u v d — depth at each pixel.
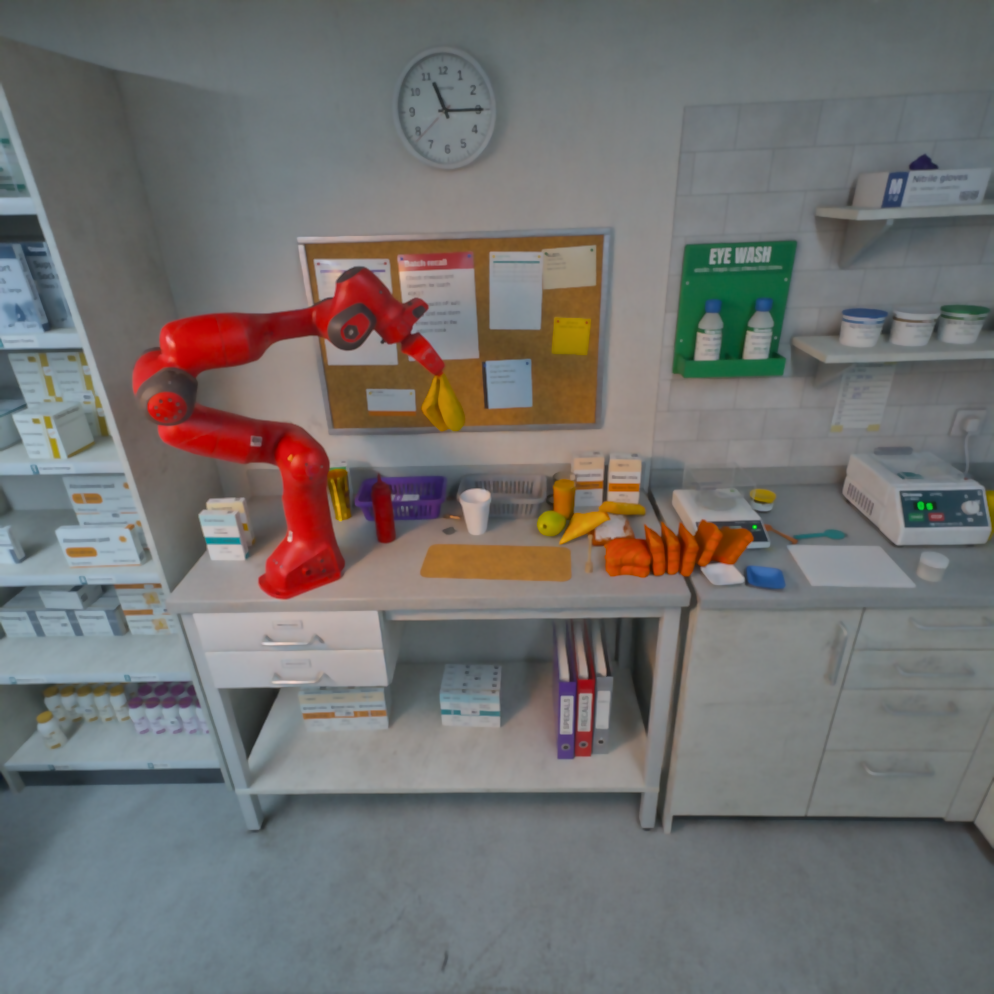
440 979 1.600
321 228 1.706
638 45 1.511
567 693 1.821
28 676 1.900
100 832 1.999
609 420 1.938
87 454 1.630
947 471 1.664
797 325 1.792
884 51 1.510
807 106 1.555
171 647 1.996
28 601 2.071
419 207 1.678
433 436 1.974
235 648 1.607
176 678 1.894
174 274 1.769
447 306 1.780
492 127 1.553
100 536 1.725
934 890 1.765
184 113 1.593
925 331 1.633
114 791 2.132
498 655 2.371
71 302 1.397
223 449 1.364
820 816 1.950
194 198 1.680
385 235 1.695
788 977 1.585
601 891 1.781
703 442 1.958
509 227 1.696
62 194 1.368
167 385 1.198
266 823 2.003
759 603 1.485
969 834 1.908
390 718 2.116
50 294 1.481
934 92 1.545
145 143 1.625
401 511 1.854
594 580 1.564
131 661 1.944
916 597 1.468
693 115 1.567
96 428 1.737
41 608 2.034
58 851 1.948
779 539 1.714
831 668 1.595
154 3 1.495
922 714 1.603
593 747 1.948
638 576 1.570
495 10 1.486
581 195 1.657
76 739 2.161
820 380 1.827
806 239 1.690
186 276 1.770
